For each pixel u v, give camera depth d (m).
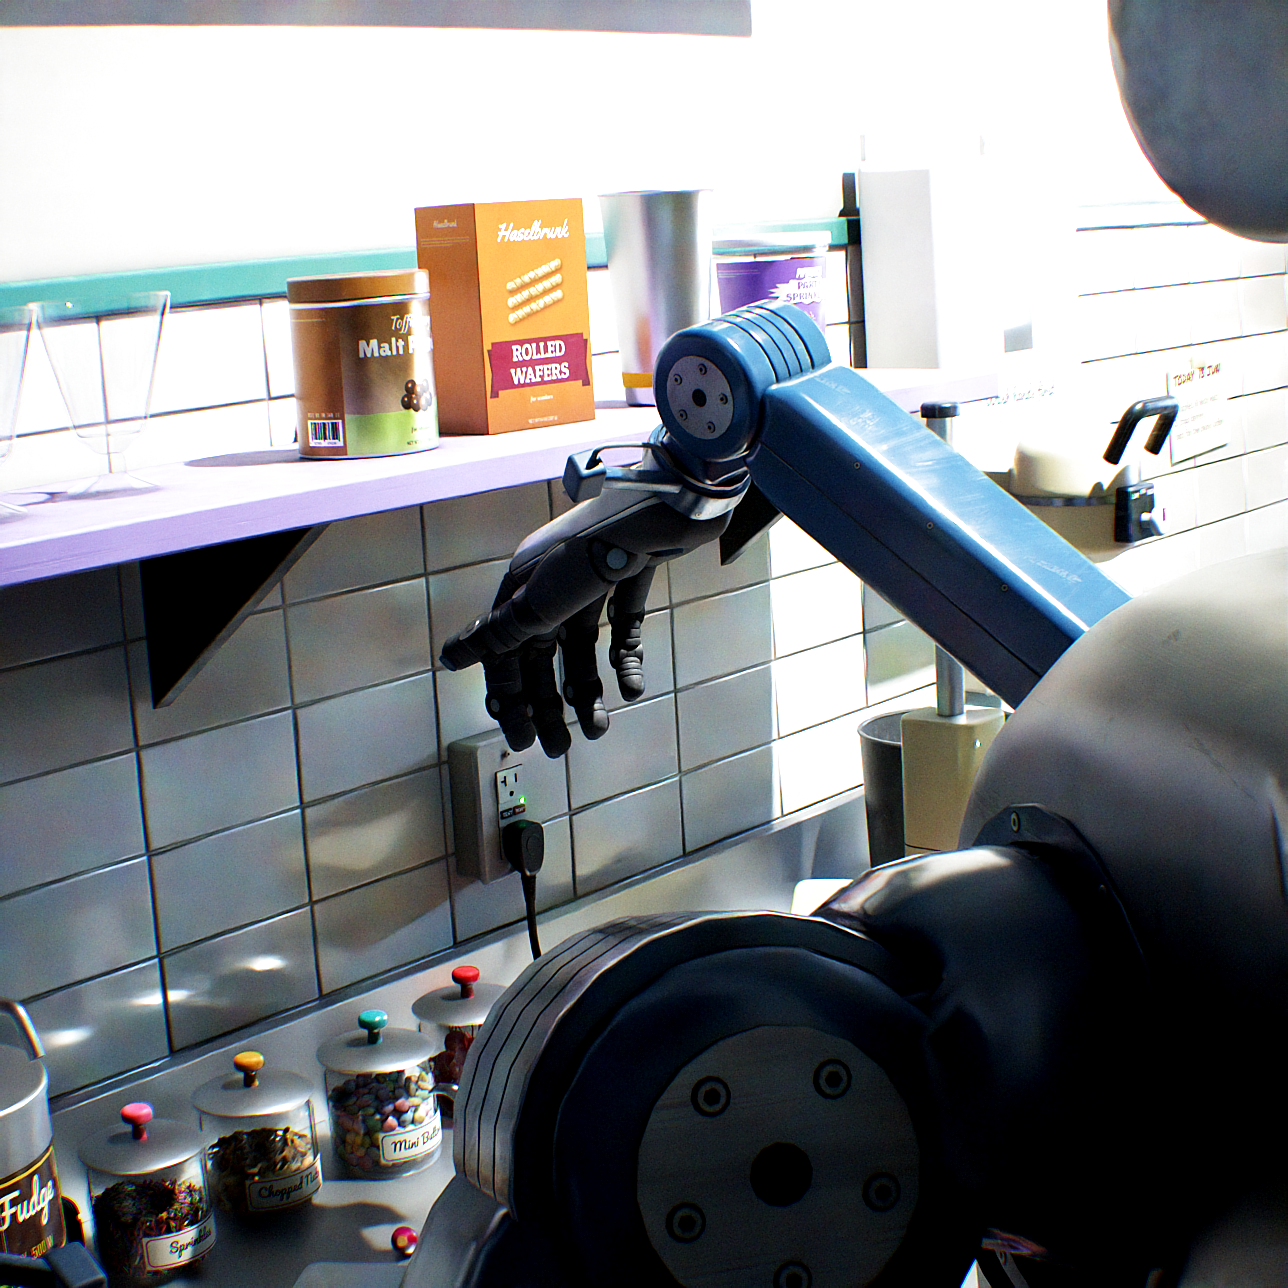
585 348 1.743
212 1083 1.618
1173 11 0.557
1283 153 0.532
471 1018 1.736
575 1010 0.512
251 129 1.700
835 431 1.242
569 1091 0.504
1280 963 0.461
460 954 1.890
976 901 0.545
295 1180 1.589
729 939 0.521
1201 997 0.498
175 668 1.616
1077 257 2.650
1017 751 0.592
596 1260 0.497
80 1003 1.630
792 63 2.211
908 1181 0.509
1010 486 1.821
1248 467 3.052
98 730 1.627
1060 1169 0.514
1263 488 3.094
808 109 2.237
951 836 1.922
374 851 1.850
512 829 1.904
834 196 2.280
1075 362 2.428
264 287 1.708
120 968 1.659
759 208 2.187
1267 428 3.092
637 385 1.839
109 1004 1.651
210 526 1.361
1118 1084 0.519
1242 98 0.541
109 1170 1.477
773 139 2.197
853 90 2.293
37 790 1.589
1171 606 0.564
